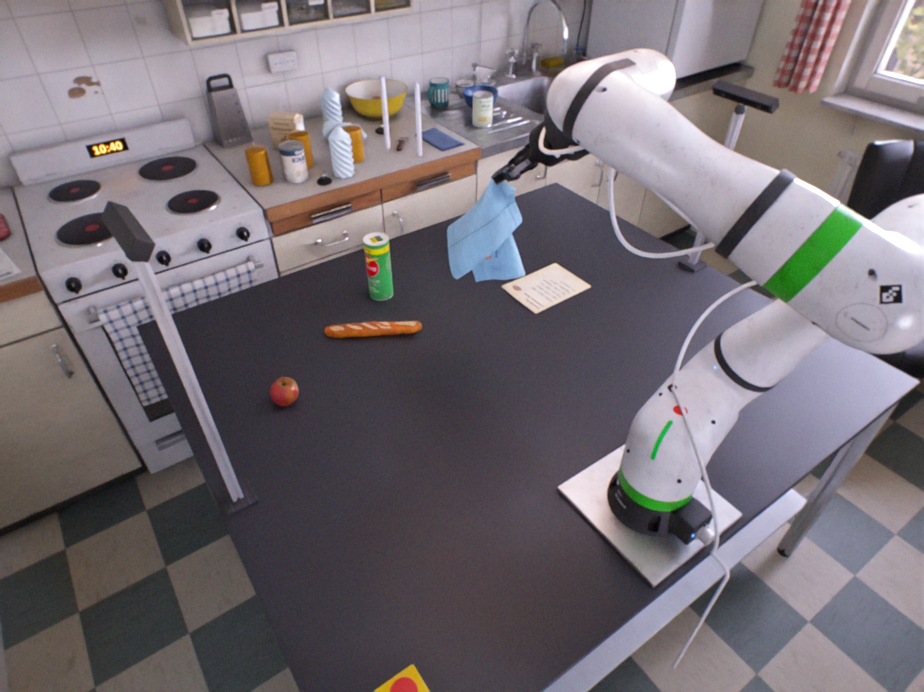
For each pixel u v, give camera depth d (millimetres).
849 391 1382
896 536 1956
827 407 1344
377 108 2230
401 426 1305
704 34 2533
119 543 1944
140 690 1614
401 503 1157
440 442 1271
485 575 1045
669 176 746
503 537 1101
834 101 2526
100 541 1950
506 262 1244
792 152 2809
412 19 2365
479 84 2632
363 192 1936
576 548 1084
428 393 1381
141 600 1801
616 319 1585
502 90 2625
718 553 1660
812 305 689
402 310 1618
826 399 1363
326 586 1031
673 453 955
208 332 1550
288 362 1462
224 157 2058
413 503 1157
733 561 1642
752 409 1340
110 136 1947
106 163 1987
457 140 2148
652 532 1082
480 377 1420
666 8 2441
